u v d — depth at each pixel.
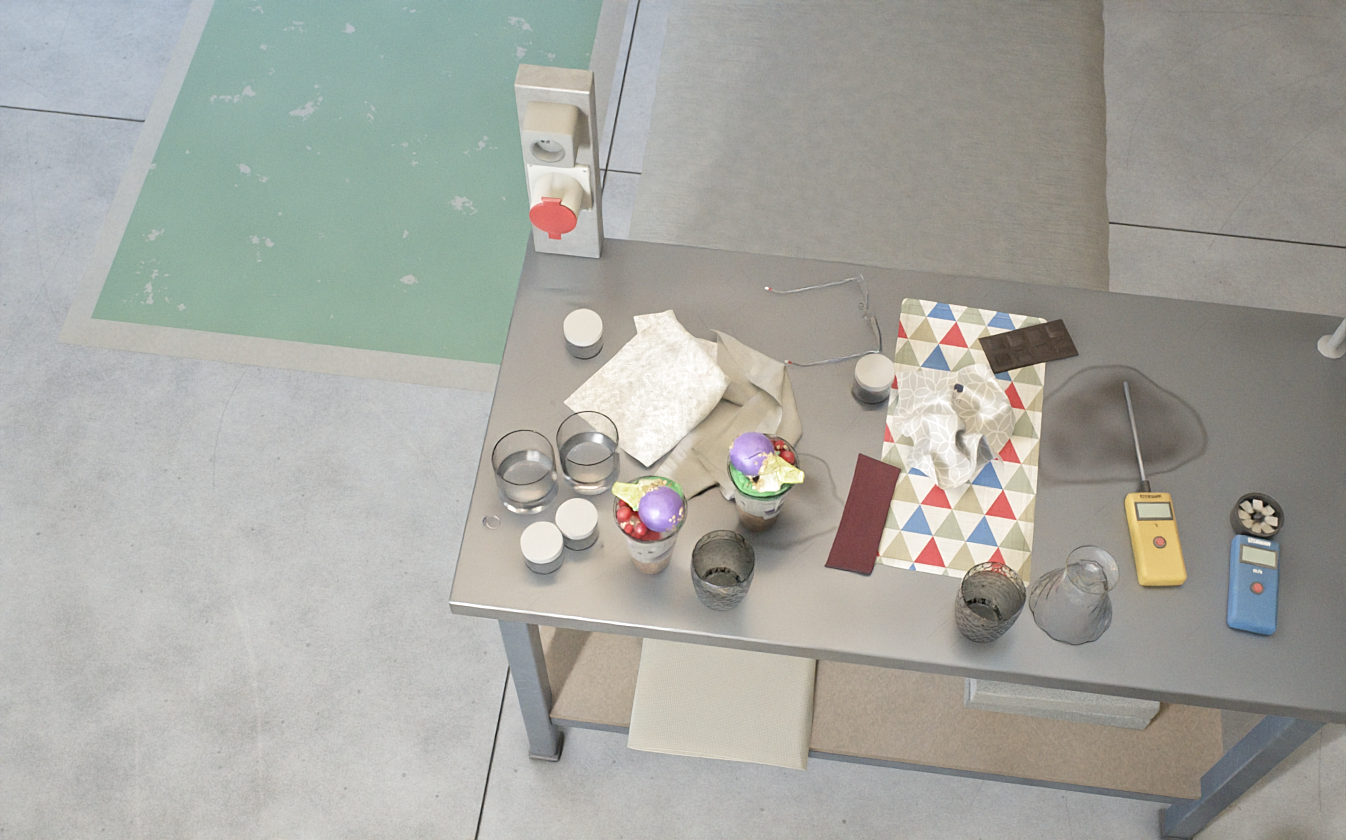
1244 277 3.194
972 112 3.405
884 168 3.322
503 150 3.342
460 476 2.944
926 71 3.467
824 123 3.386
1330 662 1.910
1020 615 1.941
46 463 2.954
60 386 3.043
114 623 2.785
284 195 3.275
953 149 3.350
